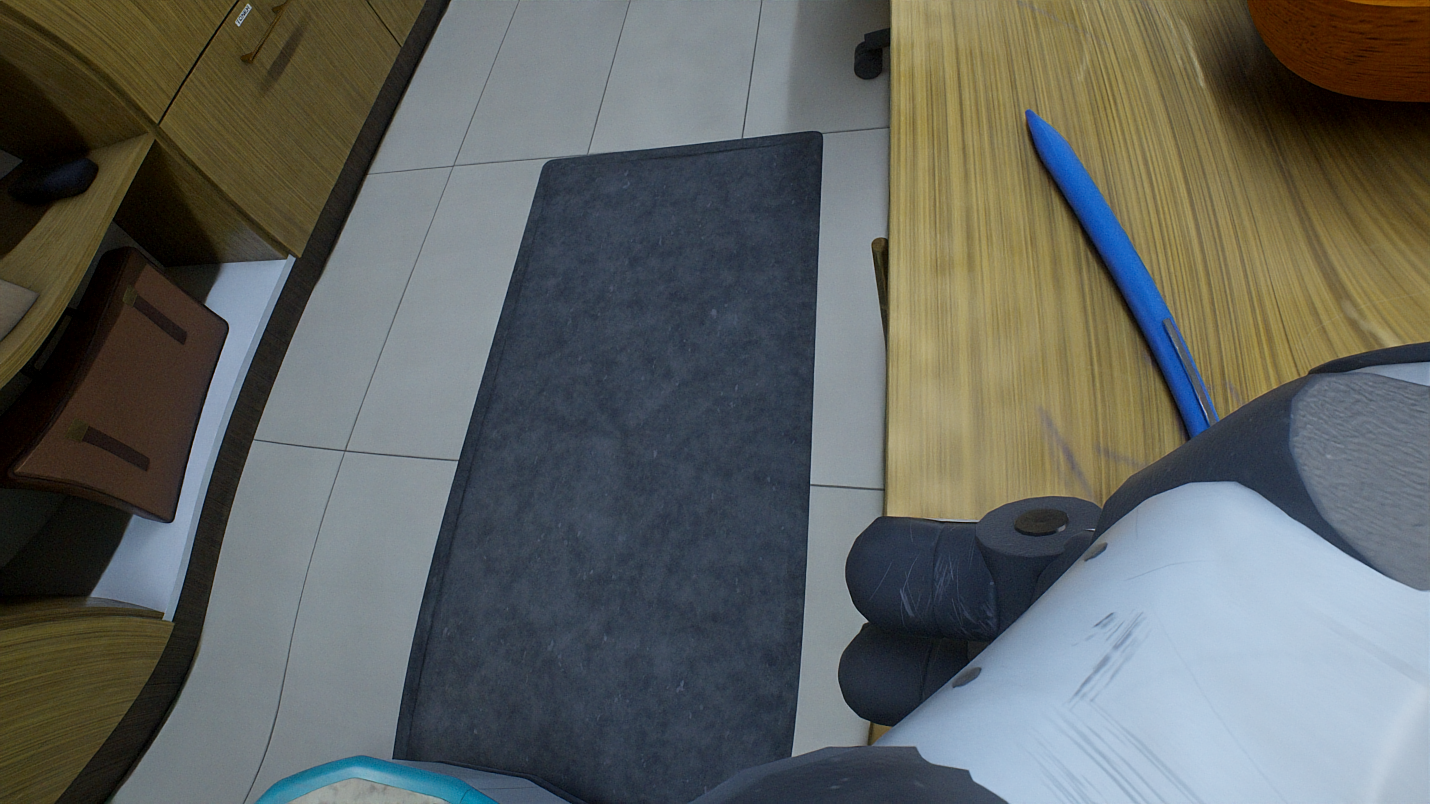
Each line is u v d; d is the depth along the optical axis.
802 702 0.831
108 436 0.995
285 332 1.388
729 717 0.841
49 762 0.908
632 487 1.031
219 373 1.248
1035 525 0.105
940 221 0.236
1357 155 0.201
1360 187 0.195
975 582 0.104
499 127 1.548
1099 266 0.211
